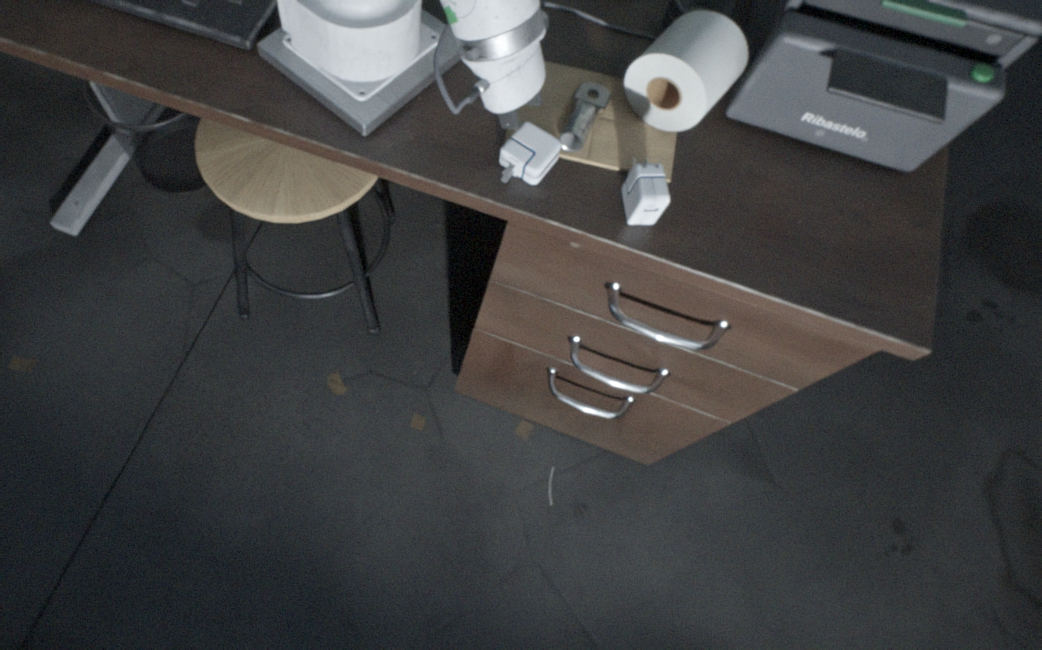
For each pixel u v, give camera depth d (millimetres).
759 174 679
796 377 771
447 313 1423
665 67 634
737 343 756
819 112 650
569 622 1184
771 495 1274
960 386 1365
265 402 1342
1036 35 557
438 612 1190
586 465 1296
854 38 592
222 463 1294
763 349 745
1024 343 1404
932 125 616
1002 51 574
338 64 682
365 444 1310
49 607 1189
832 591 1206
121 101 1475
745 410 898
